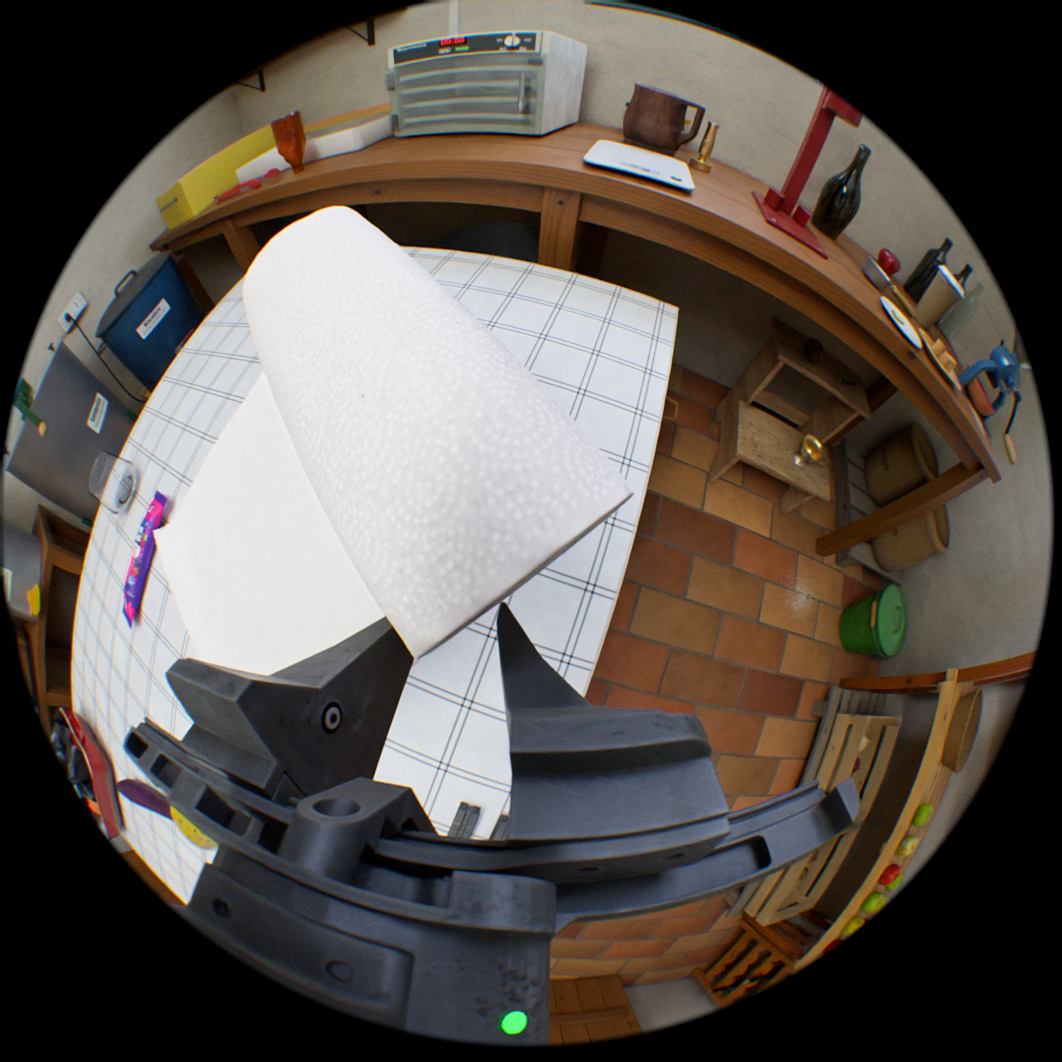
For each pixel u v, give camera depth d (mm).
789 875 534
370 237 101
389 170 387
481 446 78
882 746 682
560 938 642
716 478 1144
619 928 655
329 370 86
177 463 366
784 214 388
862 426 1084
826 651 1005
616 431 398
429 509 78
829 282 330
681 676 984
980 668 298
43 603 254
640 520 1129
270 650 159
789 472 933
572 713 52
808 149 223
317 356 87
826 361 784
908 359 330
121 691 247
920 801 275
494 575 75
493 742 296
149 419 390
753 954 348
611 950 602
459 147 392
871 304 330
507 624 104
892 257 384
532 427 82
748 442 953
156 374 660
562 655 324
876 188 269
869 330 350
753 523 1146
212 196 432
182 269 657
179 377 418
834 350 885
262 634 160
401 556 79
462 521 76
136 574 285
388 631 98
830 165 318
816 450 891
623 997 349
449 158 365
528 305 457
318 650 151
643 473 384
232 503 166
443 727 298
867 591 1081
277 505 158
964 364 461
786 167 420
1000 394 221
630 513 369
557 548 75
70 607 507
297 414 91
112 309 372
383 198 477
